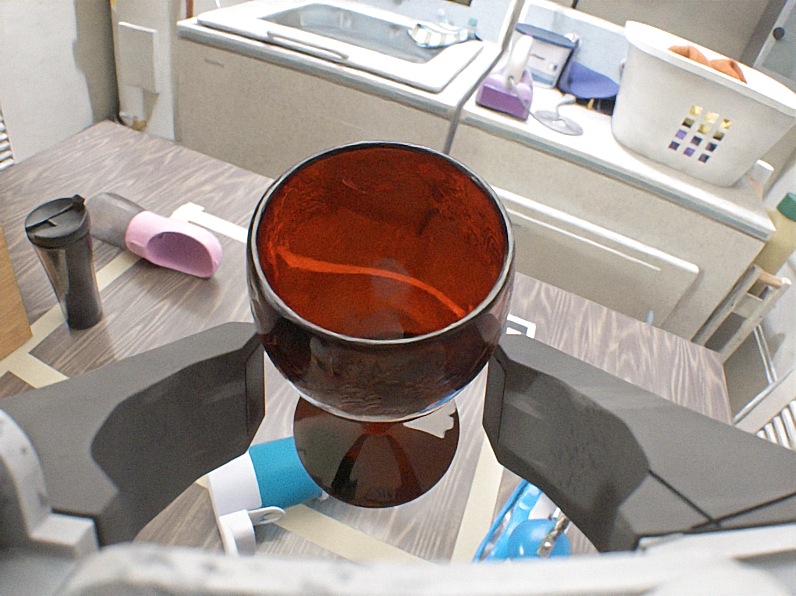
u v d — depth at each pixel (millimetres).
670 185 927
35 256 622
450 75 1056
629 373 693
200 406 96
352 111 1067
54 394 74
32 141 1426
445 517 484
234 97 1139
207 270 663
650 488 58
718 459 64
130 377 84
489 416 121
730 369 1420
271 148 1192
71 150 823
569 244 1046
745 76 1042
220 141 1229
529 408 102
